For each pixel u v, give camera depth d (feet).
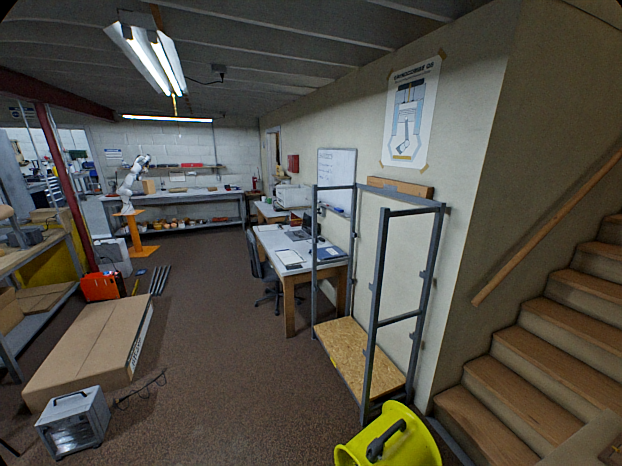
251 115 16.259
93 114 12.040
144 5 4.374
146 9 4.399
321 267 7.432
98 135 14.700
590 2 3.556
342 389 6.283
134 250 14.298
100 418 5.116
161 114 12.142
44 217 9.465
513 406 4.699
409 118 4.975
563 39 3.587
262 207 12.475
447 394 5.539
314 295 7.335
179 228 16.242
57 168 8.666
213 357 7.183
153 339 7.823
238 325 8.482
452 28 3.948
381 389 5.602
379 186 5.862
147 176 16.276
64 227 8.769
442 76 4.203
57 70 6.912
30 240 7.434
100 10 4.190
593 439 2.449
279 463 4.812
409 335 5.425
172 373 6.667
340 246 8.499
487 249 4.543
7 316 7.179
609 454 2.268
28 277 9.599
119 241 11.013
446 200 4.437
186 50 5.798
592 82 4.164
